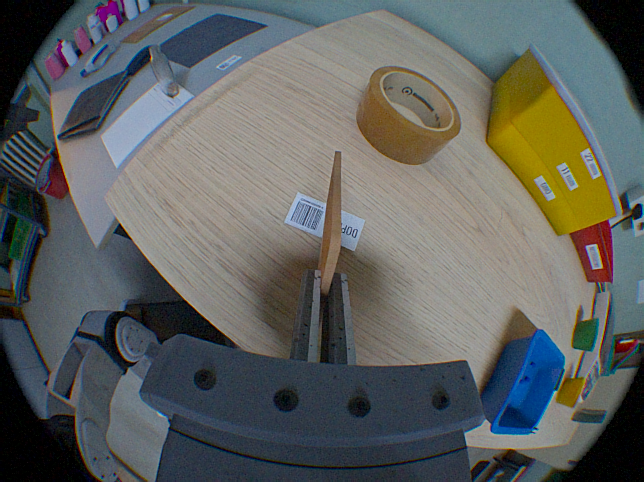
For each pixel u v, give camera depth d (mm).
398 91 214
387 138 189
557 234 253
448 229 205
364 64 245
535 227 240
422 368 56
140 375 438
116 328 321
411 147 185
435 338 178
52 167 600
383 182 203
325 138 204
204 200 172
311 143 200
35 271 607
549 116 144
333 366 55
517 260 217
